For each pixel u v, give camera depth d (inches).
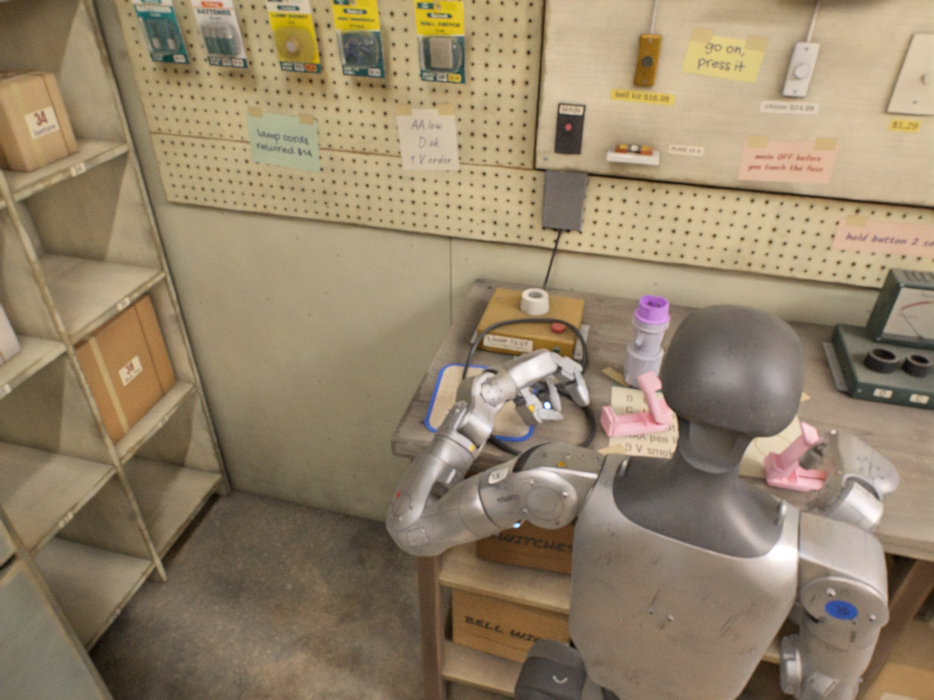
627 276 54.13
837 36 40.33
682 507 23.42
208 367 73.00
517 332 46.93
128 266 65.51
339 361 67.50
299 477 79.62
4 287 52.59
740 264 50.50
